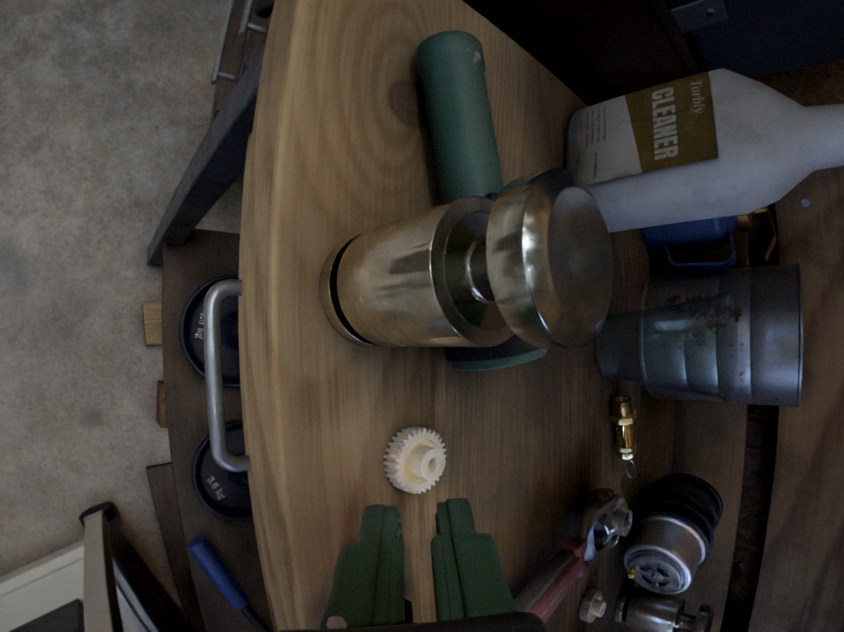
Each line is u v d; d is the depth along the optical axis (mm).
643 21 380
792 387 343
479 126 177
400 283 122
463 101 173
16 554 479
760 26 364
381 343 157
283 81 140
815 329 431
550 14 381
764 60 425
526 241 92
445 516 116
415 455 182
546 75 286
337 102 157
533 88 272
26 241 513
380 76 173
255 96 231
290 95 140
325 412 160
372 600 79
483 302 130
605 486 372
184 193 388
